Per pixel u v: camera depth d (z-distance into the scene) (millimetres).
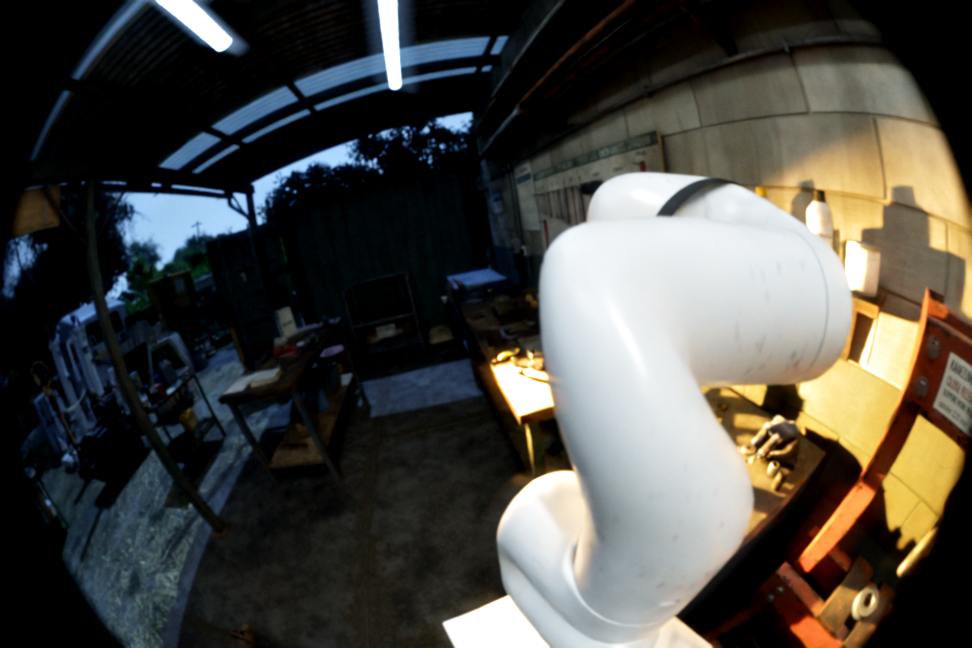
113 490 1135
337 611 944
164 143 1060
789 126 391
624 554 88
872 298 246
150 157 1060
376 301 4352
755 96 443
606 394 84
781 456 479
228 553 1127
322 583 1099
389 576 1193
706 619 649
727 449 77
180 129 1080
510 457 2011
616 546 91
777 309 87
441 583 1157
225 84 1008
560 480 207
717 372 106
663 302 96
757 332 91
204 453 2151
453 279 3367
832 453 420
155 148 1023
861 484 172
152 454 1980
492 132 2580
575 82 1042
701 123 680
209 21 343
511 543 187
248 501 1632
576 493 191
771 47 285
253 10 526
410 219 4198
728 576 540
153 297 5512
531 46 1078
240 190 2511
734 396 780
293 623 805
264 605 855
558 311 104
